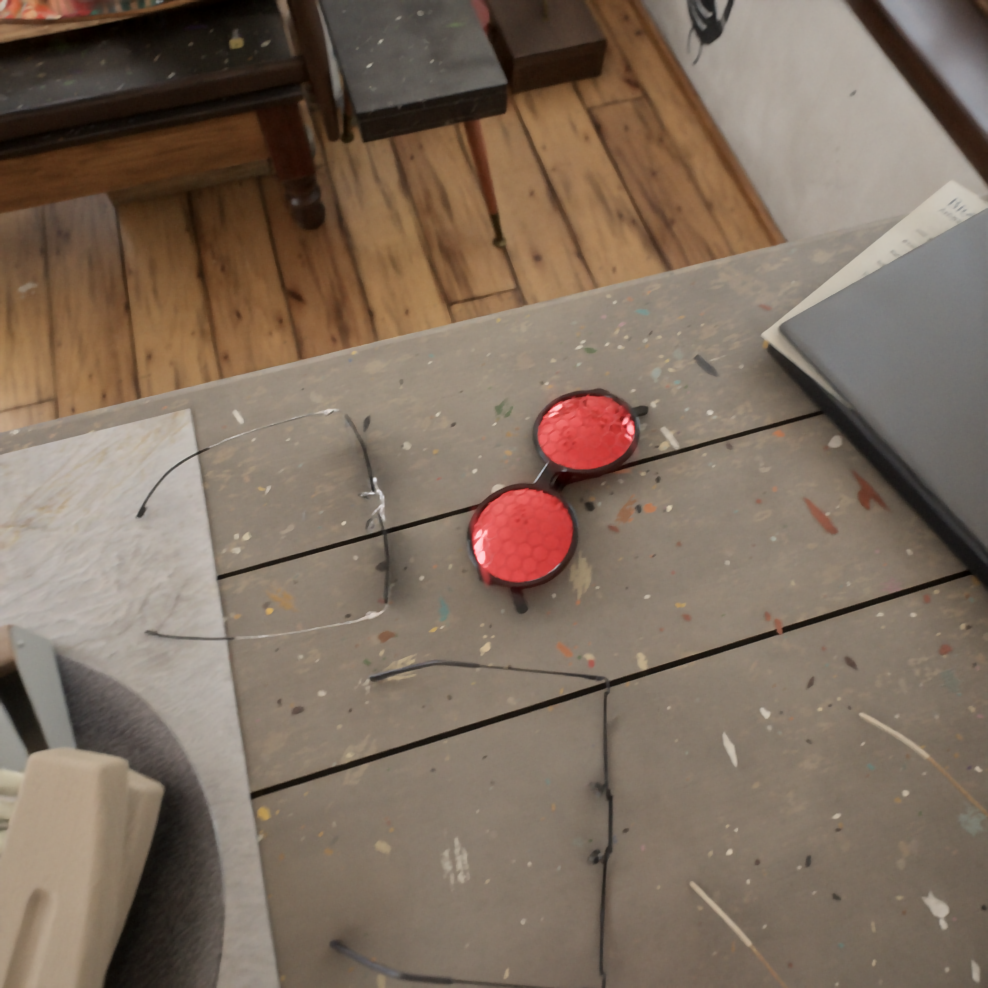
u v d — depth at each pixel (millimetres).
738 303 510
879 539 438
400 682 403
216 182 1572
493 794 380
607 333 499
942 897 361
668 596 424
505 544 419
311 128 1648
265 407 474
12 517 441
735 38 1480
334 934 354
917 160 1117
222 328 1424
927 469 422
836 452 462
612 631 415
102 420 470
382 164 1604
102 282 1469
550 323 502
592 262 1494
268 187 1574
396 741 391
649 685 403
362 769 385
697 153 1620
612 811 363
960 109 1015
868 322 464
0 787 316
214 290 1462
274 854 368
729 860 368
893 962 350
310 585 426
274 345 1408
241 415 472
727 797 380
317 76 1209
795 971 348
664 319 504
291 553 434
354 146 1626
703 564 432
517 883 363
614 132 1646
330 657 409
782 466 458
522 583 408
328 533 439
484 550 422
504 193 1570
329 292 1460
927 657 410
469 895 361
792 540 438
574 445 442
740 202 1561
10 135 1157
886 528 441
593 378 484
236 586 425
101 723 391
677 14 1668
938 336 460
